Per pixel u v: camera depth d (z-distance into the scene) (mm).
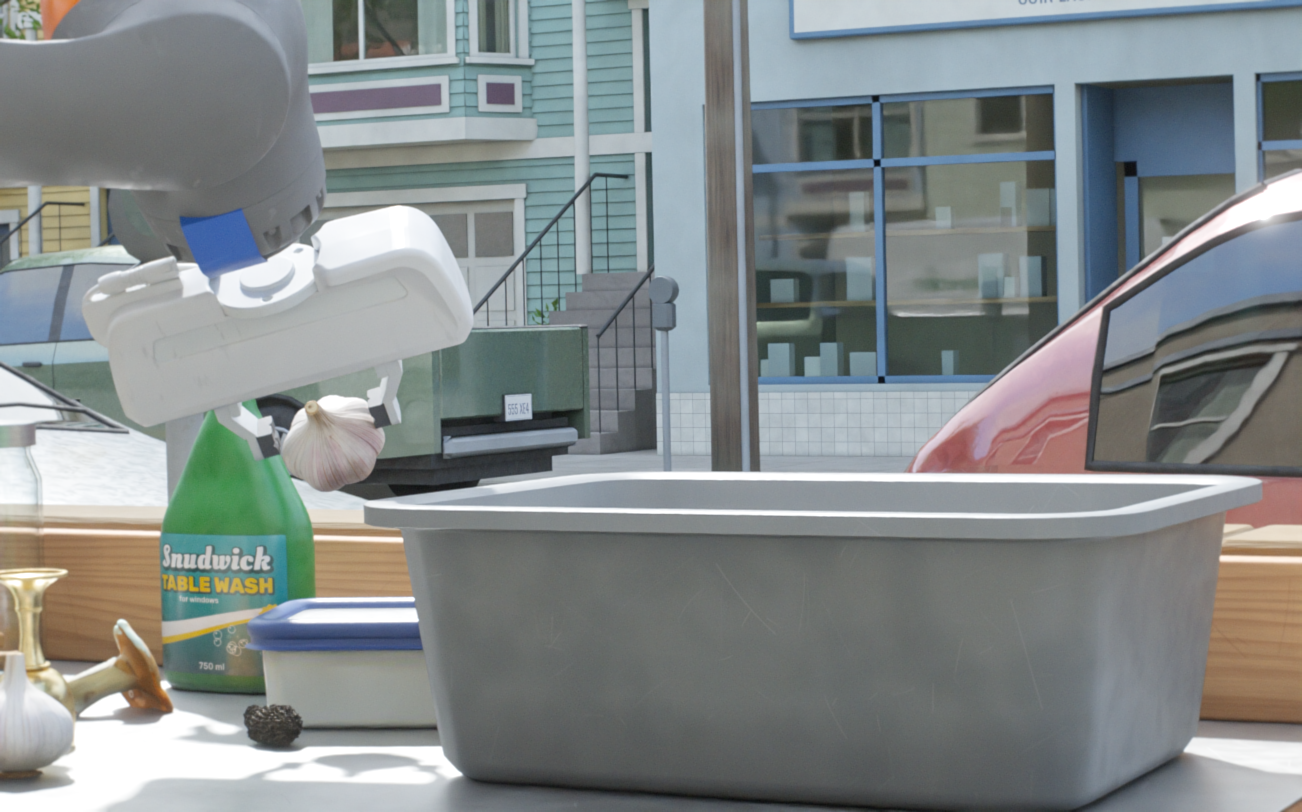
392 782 1360
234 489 1694
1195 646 1358
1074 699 1211
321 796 1323
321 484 1548
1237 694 1493
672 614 1279
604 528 1269
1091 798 1239
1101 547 1206
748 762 1273
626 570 1287
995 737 1215
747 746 1272
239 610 1688
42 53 1314
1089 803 1260
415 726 1537
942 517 1193
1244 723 1490
